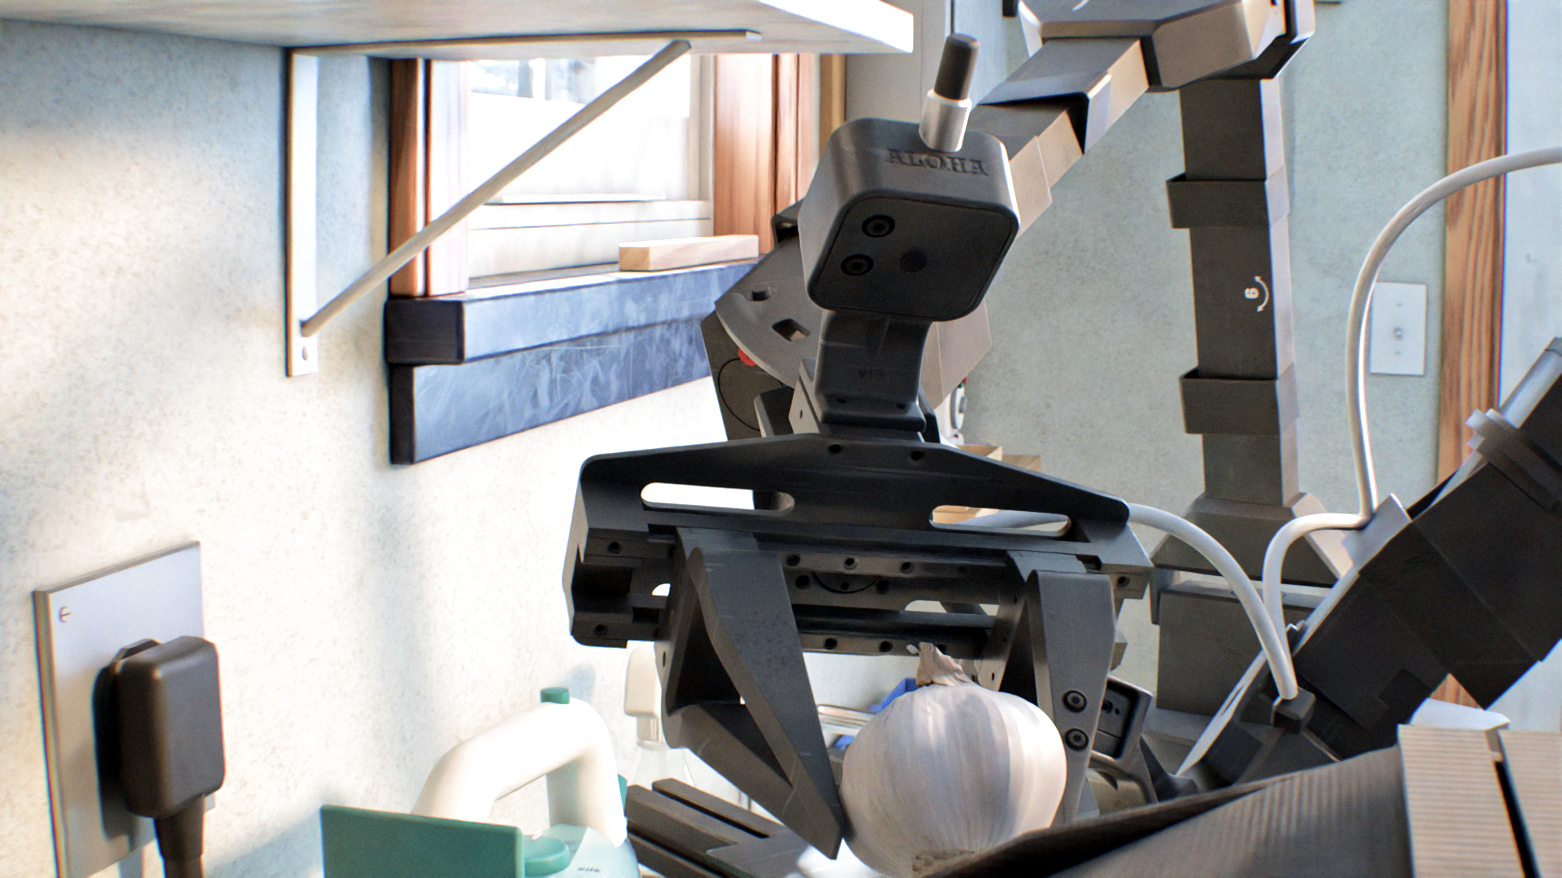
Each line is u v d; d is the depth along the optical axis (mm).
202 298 830
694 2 712
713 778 1613
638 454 507
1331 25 2438
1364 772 271
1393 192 2451
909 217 492
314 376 934
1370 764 274
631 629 508
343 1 680
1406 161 2441
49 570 727
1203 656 960
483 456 1138
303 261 909
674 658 493
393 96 990
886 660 2250
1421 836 221
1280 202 887
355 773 993
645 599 513
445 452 1054
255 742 891
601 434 1327
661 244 1348
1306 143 2467
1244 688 644
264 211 877
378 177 987
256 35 810
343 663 977
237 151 849
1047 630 488
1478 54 2385
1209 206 888
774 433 567
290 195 894
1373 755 278
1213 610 954
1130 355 2559
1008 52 2538
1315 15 2440
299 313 908
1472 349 2441
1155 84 771
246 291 866
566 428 1264
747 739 471
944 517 1885
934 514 1887
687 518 503
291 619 922
